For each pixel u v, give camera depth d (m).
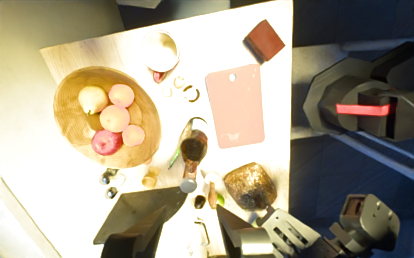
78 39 0.631
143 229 0.135
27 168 0.409
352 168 1.463
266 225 0.236
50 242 0.441
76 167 0.543
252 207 0.549
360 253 0.192
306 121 0.826
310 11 1.038
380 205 0.209
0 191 0.355
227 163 0.587
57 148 0.490
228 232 0.141
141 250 0.120
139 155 0.513
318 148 1.396
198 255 0.657
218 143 0.549
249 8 0.415
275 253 0.233
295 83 0.759
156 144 0.477
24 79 0.431
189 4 0.654
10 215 0.366
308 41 1.100
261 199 0.544
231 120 0.519
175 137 0.553
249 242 0.112
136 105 0.503
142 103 0.491
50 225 0.442
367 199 0.208
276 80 0.479
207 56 0.459
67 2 0.606
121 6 0.660
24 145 0.410
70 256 0.483
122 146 0.537
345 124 0.437
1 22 0.397
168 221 0.515
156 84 0.490
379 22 1.054
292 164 1.460
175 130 0.544
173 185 0.629
